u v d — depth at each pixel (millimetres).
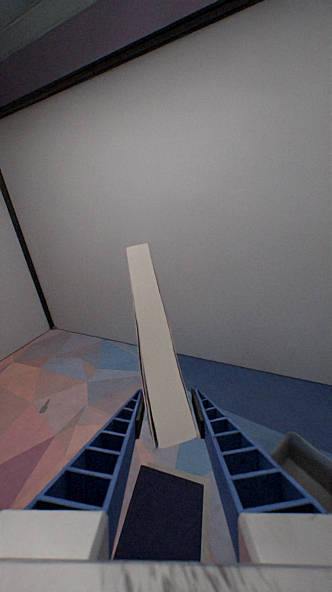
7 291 913
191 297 724
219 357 783
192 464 475
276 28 400
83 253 841
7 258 902
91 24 1304
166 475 456
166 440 90
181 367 781
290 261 555
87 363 845
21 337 991
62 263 916
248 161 502
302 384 663
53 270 960
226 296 670
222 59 447
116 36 1280
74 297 980
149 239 696
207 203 578
